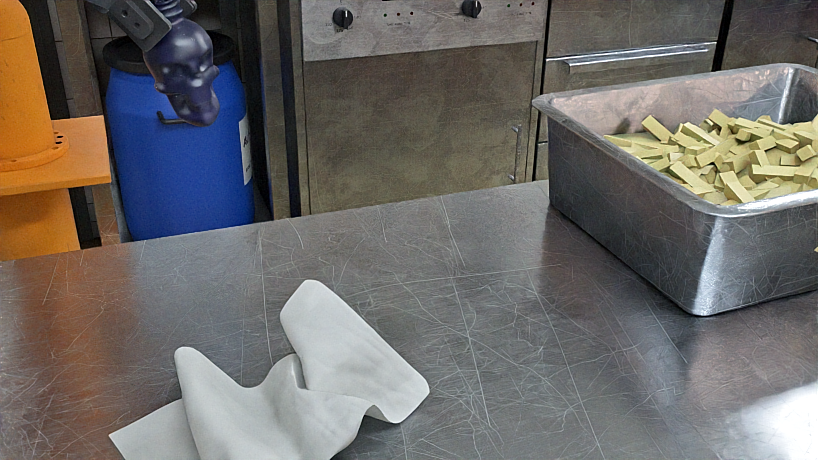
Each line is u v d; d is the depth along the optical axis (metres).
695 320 0.620
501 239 0.728
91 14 2.210
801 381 0.558
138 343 0.587
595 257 0.701
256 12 1.719
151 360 0.569
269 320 0.613
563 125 0.701
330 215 0.765
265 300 0.637
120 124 1.815
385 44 1.777
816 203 0.599
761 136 0.735
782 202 0.571
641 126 0.809
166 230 1.904
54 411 0.523
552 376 0.558
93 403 0.530
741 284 0.616
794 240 0.612
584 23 1.976
